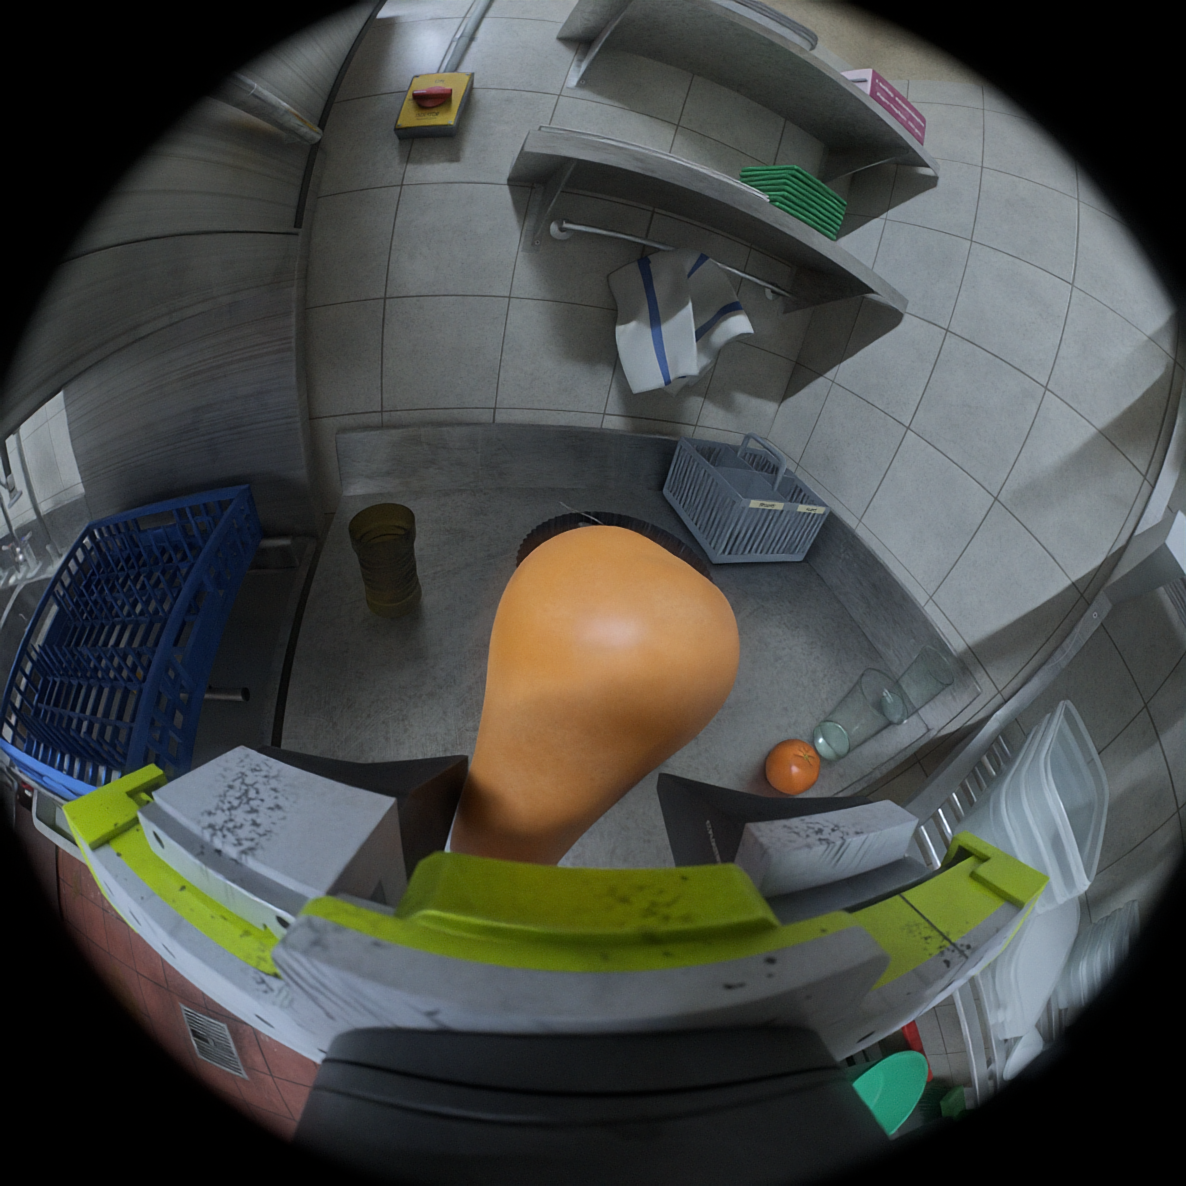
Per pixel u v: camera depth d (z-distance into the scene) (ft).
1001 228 0.564
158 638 0.972
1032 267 0.538
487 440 2.112
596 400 2.263
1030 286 0.617
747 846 0.193
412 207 1.135
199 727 1.157
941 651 1.558
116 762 0.507
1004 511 1.194
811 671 1.760
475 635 1.538
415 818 0.211
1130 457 0.423
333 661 1.283
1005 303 0.817
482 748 0.312
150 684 0.633
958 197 0.676
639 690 0.269
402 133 0.723
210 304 0.523
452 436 2.025
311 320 1.352
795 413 2.477
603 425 2.397
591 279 1.716
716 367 2.285
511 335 1.837
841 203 1.063
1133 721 0.420
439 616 1.564
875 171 1.055
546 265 1.599
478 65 0.522
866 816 0.196
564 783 0.286
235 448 1.437
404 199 1.083
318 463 1.928
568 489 2.482
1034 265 0.518
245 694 1.289
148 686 0.623
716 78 0.705
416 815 0.213
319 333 1.424
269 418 1.439
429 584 1.676
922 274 1.214
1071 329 0.509
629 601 0.276
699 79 0.744
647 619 0.272
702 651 0.282
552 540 0.336
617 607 0.275
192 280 0.381
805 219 1.134
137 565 1.109
